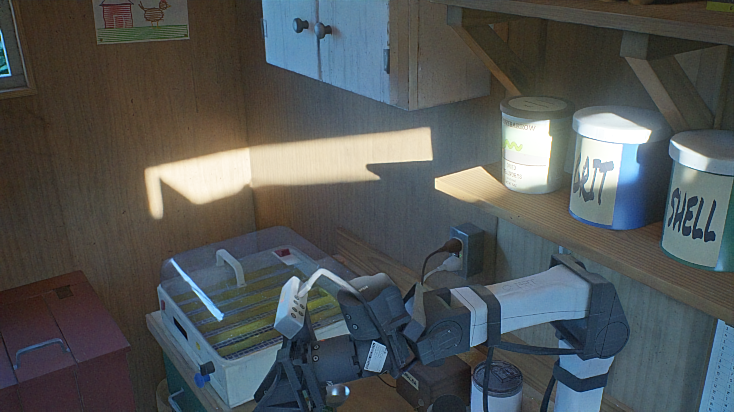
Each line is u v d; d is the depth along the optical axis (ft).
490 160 4.629
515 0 3.126
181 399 5.620
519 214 3.539
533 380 4.712
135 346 7.957
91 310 6.540
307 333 2.746
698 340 3.627
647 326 3.879
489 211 3.704
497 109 4.460
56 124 6.723
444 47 4.148
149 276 7.782
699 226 2.920
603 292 2.962
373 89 4.285
